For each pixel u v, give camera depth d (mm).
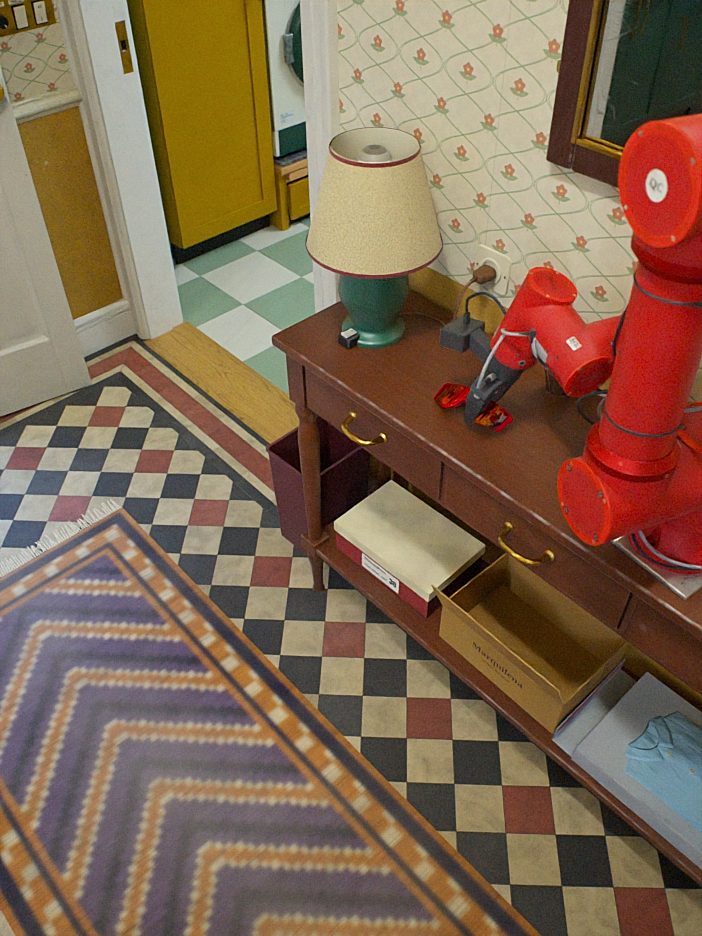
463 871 1617
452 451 1336
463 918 1551
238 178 3292
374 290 1454
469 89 1339
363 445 1561
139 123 2515
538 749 1811
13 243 2363
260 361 2887
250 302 3169
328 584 2162
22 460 2533
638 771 1504
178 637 2040
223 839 1672
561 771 1771
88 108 2409
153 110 2918
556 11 1149
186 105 2952
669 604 1105
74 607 2112
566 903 1571
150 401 2734
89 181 2598
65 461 2526
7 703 1908
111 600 2127
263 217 3574
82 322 2844
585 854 1639
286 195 3489
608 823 1684
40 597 2137
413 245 1360
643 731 1569
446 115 1405
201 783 1761
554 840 1662
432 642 1791
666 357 848
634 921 1542
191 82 2915
